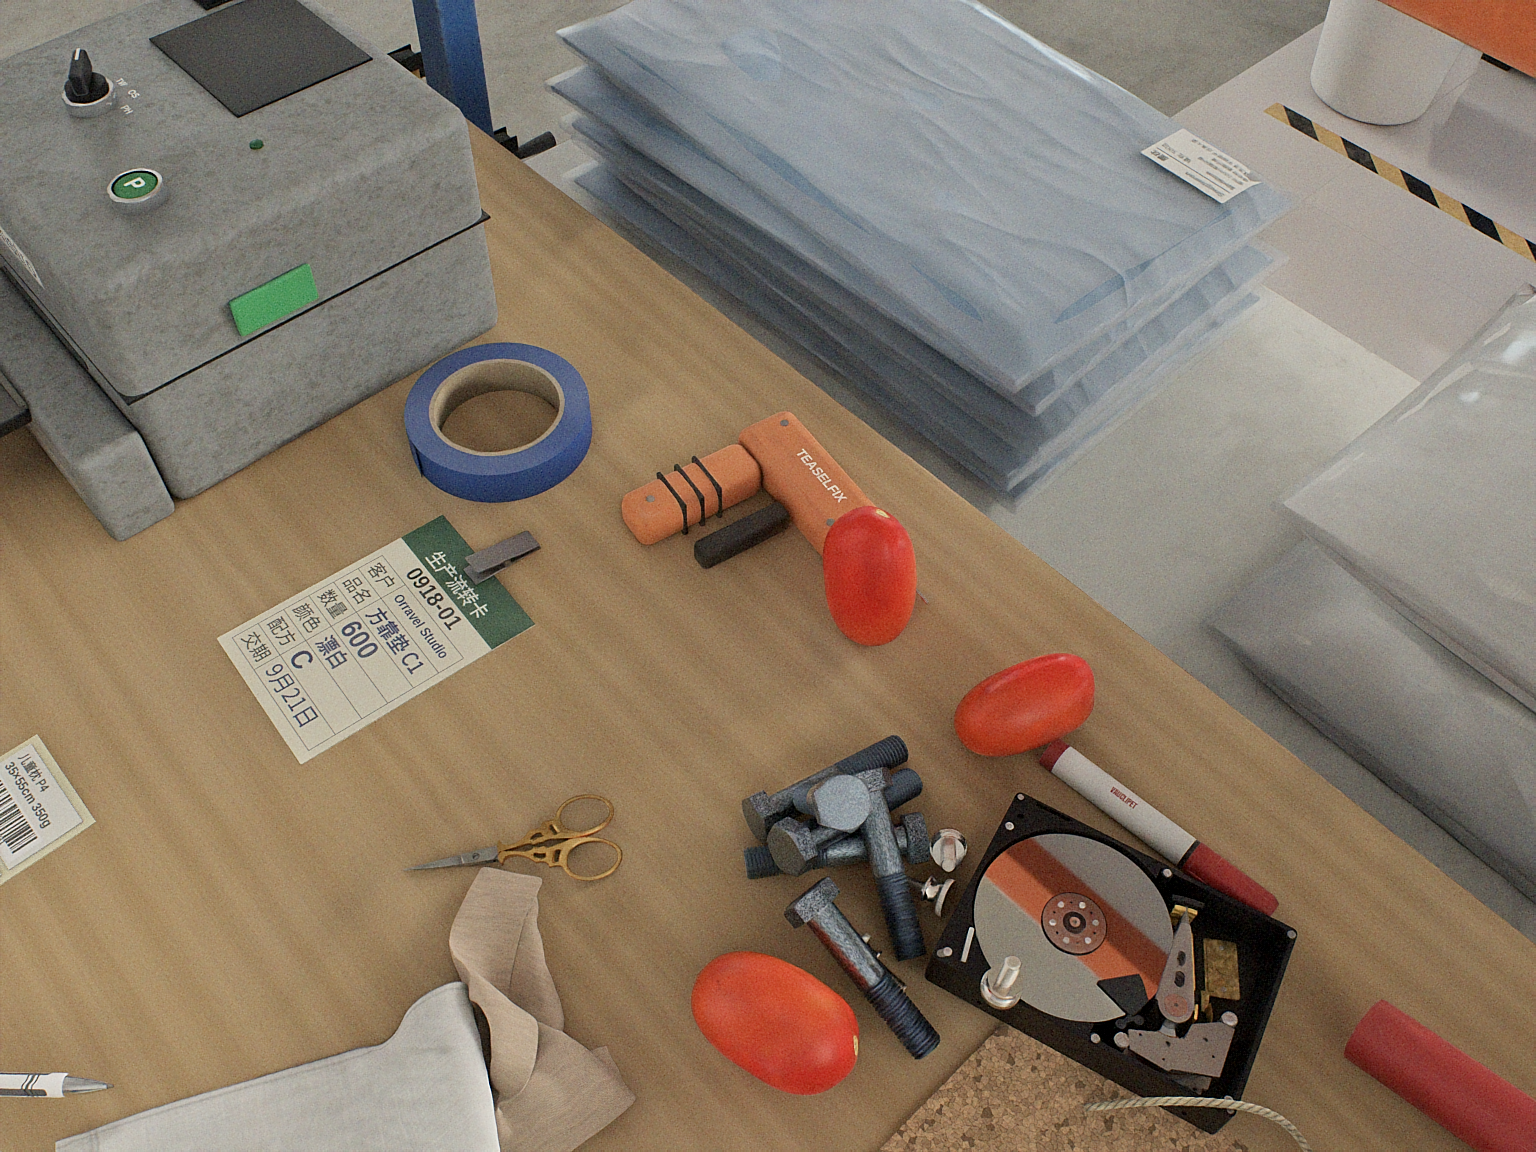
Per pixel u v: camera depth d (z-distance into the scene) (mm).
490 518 791
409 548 774
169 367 716
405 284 801
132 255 670
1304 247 2208
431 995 582
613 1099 579
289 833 664
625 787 687
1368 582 773
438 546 775
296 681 716
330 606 747
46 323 787
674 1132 584
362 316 792
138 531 770
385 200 751
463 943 623
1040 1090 598
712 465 787
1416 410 782
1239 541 962
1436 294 2150
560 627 746
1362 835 685
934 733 713
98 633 731
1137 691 734
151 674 716
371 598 751
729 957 598
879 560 698
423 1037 573
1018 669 685
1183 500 984
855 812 578
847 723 715
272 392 778
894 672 736
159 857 653
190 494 783
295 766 686
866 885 659
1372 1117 598
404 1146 556
